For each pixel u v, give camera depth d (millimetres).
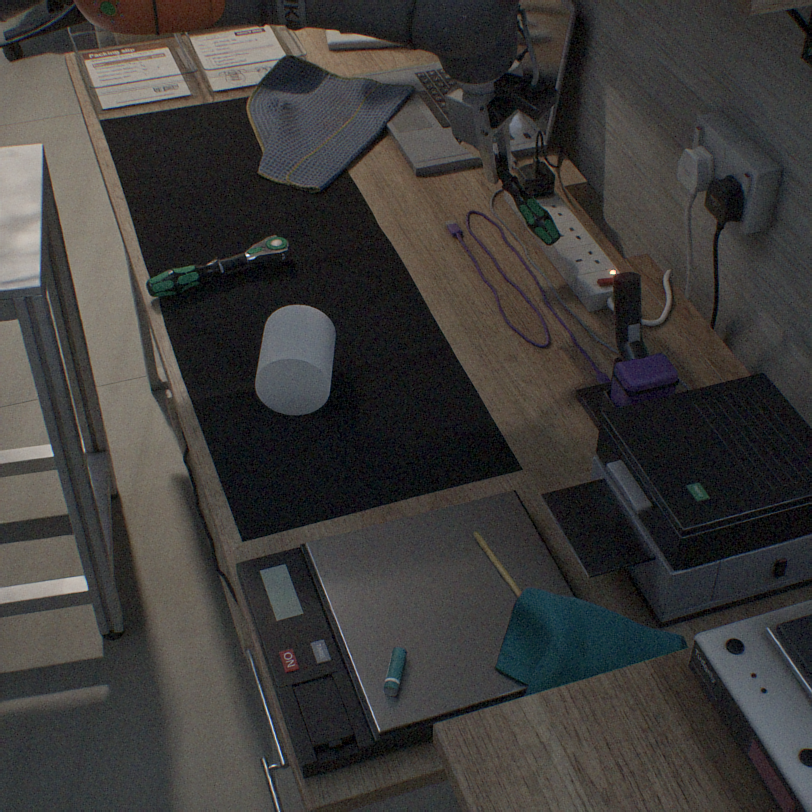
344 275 1760
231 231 1839
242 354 1632
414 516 1375
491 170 1704
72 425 1873
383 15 1441
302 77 2166
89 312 2904
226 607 2270
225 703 2119
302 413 1543
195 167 1968
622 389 1463
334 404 1561
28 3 1526
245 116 2086
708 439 1300
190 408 1556
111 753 2047
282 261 1763
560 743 1021
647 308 1709
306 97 2130
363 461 1487
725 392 1355
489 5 1425
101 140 2029
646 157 1815
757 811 977
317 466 1481
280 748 1358
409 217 1870
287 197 1906
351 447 1505
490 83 1580
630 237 1922
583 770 1003
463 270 1772
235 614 1827
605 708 1046
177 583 2310
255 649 1289
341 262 1783
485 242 1823
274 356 1495
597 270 1724
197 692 2135
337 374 1603
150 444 2581
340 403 1563
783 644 1023
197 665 2176
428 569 1319
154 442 2586
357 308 1705
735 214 1539
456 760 1009
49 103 3623
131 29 1457
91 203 3240
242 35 2295
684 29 1638
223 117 2083
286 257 1762
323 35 2308
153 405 2669
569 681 1203
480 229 1847
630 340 1478
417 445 1508
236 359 1624
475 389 1583
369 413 1549
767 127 1508
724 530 1231
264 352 1520
